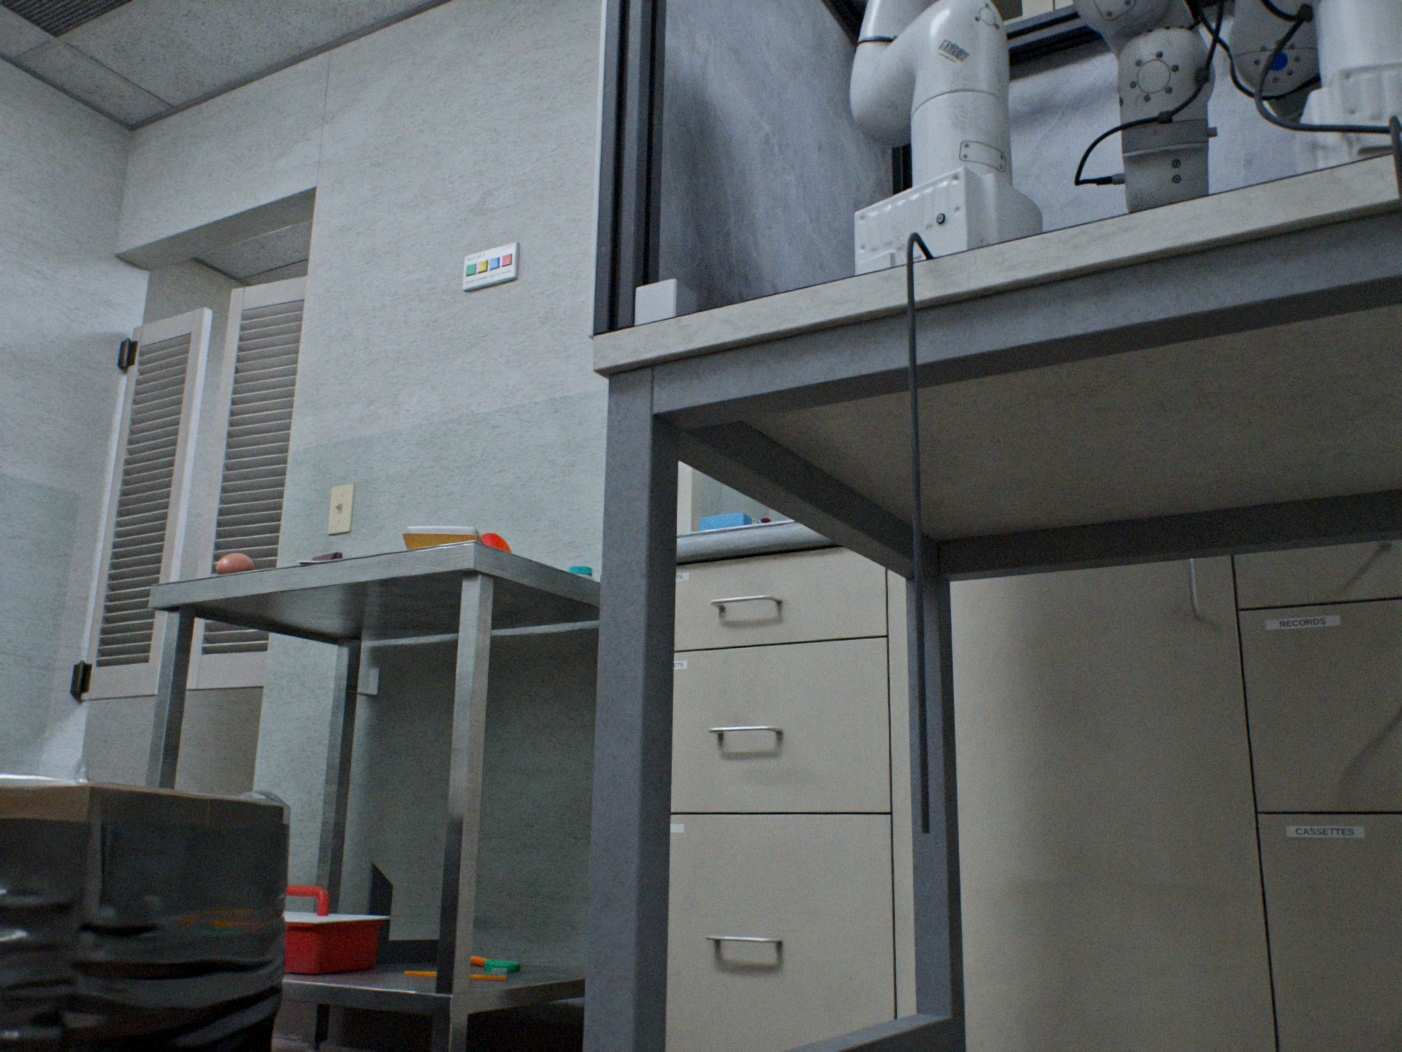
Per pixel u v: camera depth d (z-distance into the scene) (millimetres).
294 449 2992
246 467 3164
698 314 1004
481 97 2948
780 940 1809
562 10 2878
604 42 1128
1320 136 821
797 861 1829
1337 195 774
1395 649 1509
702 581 2021
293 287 3235
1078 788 1656
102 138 3584
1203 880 1556
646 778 949
